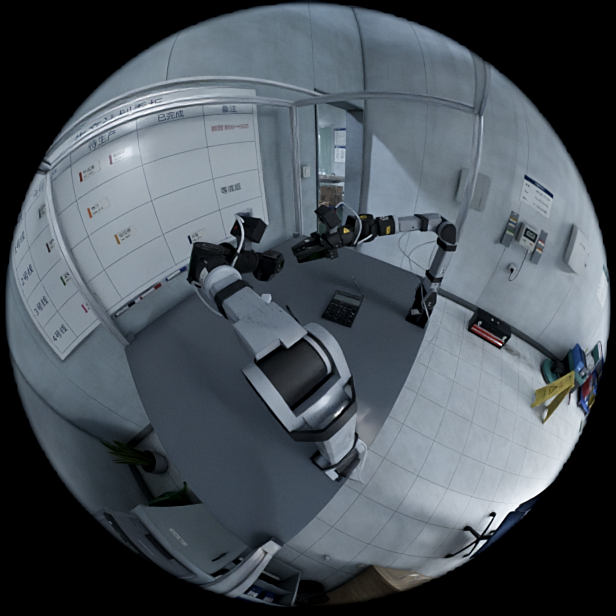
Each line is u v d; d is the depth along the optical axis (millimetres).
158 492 707
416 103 1066
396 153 1597
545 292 1098
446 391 1314
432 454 964
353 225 492
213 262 260
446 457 917
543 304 1161
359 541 571
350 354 647
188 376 583
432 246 1969
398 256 2357
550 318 1110
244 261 375
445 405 1226
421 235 1991
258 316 200
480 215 1383
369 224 489
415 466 928
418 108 1097
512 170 844
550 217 723
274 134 964
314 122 1123
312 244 529
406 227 485
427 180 1574
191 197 802
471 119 816
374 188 2028
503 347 1524
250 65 513
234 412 502
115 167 416
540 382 1050
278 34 359
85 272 493
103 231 510
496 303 1687
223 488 333
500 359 1425
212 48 268
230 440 439
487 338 1607
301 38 461
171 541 192
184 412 486
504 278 1488
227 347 679
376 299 848
